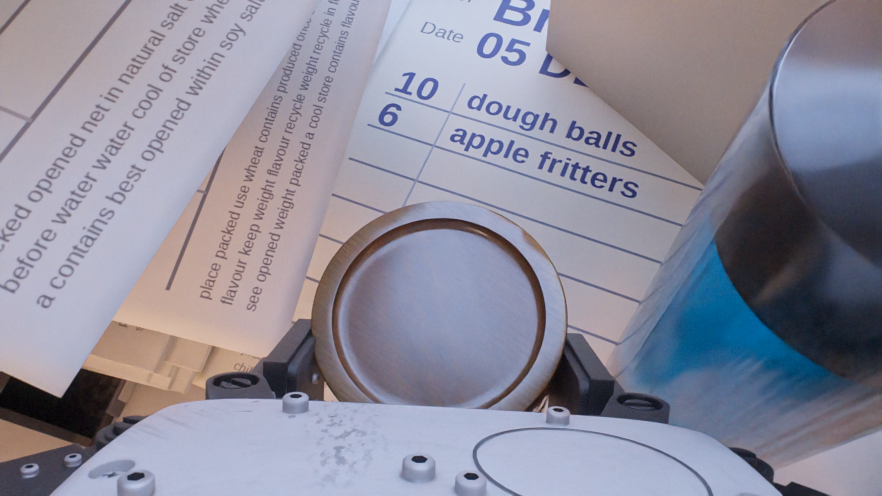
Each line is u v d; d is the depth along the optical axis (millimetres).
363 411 111
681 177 294
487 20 339
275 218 216
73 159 139
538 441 99
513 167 301
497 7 342
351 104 234
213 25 157
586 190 295
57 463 119
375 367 170
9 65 146
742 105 243
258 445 93
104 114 144
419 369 169
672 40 252
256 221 214
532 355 169
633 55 276
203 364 248
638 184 294
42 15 152
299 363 152
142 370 244
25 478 114
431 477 83
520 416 113
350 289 180
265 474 84
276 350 156
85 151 140
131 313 197
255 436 97
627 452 98
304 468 85
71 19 152
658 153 300
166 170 142
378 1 251
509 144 307
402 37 337
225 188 216
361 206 298
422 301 177
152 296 200
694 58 249
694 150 282
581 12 287
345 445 93
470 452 93
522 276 178
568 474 88
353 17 247
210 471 85
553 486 84
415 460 83
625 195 292
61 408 257
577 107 313
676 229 284
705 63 245
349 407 113
